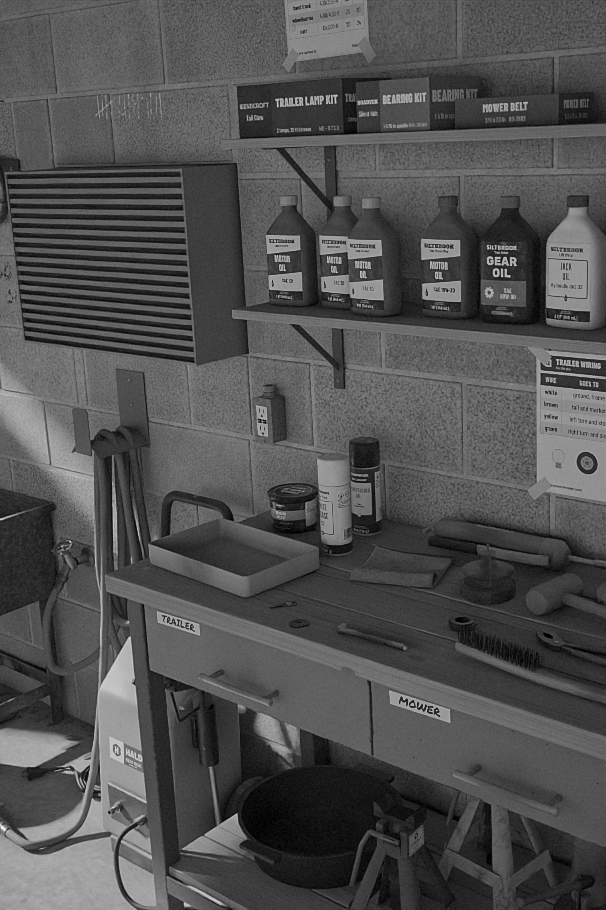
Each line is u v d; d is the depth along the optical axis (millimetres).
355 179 2429
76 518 3371
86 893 2782
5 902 2764
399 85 2074
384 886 2321
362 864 2394
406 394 2471
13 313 3339
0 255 3316
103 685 2864
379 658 1916
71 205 2822
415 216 2351
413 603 2129
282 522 2520
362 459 2442
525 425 2295
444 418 2420
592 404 2187
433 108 2048
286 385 2695
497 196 2217
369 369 2528
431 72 2249
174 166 2699
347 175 2445
